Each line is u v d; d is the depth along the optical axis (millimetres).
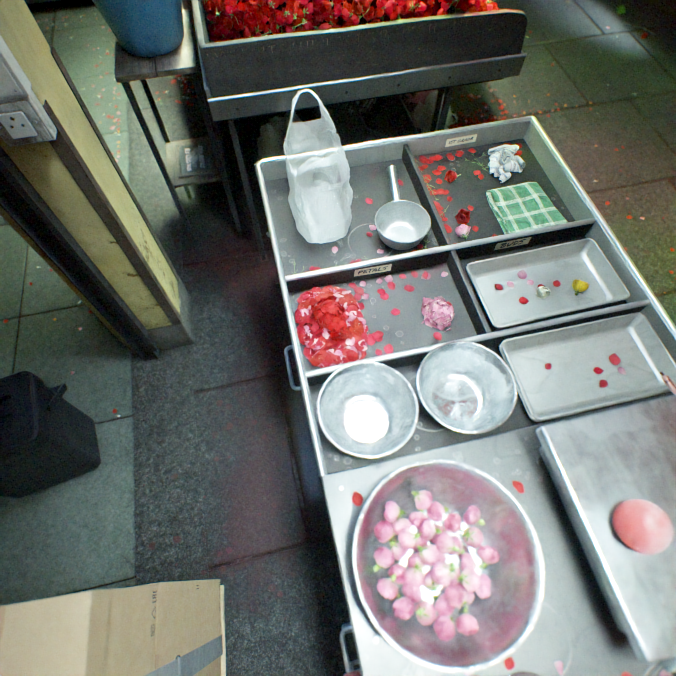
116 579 1438
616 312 917
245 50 1218
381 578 665
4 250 2064
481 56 1391
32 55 904
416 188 1121
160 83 2643
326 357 892
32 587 1428
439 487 716
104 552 1474
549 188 1139
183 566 1453
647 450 645
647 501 573
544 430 659
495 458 764
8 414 1266
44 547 1482
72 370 1781
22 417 1256
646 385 875
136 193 2228
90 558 1466
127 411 1701
